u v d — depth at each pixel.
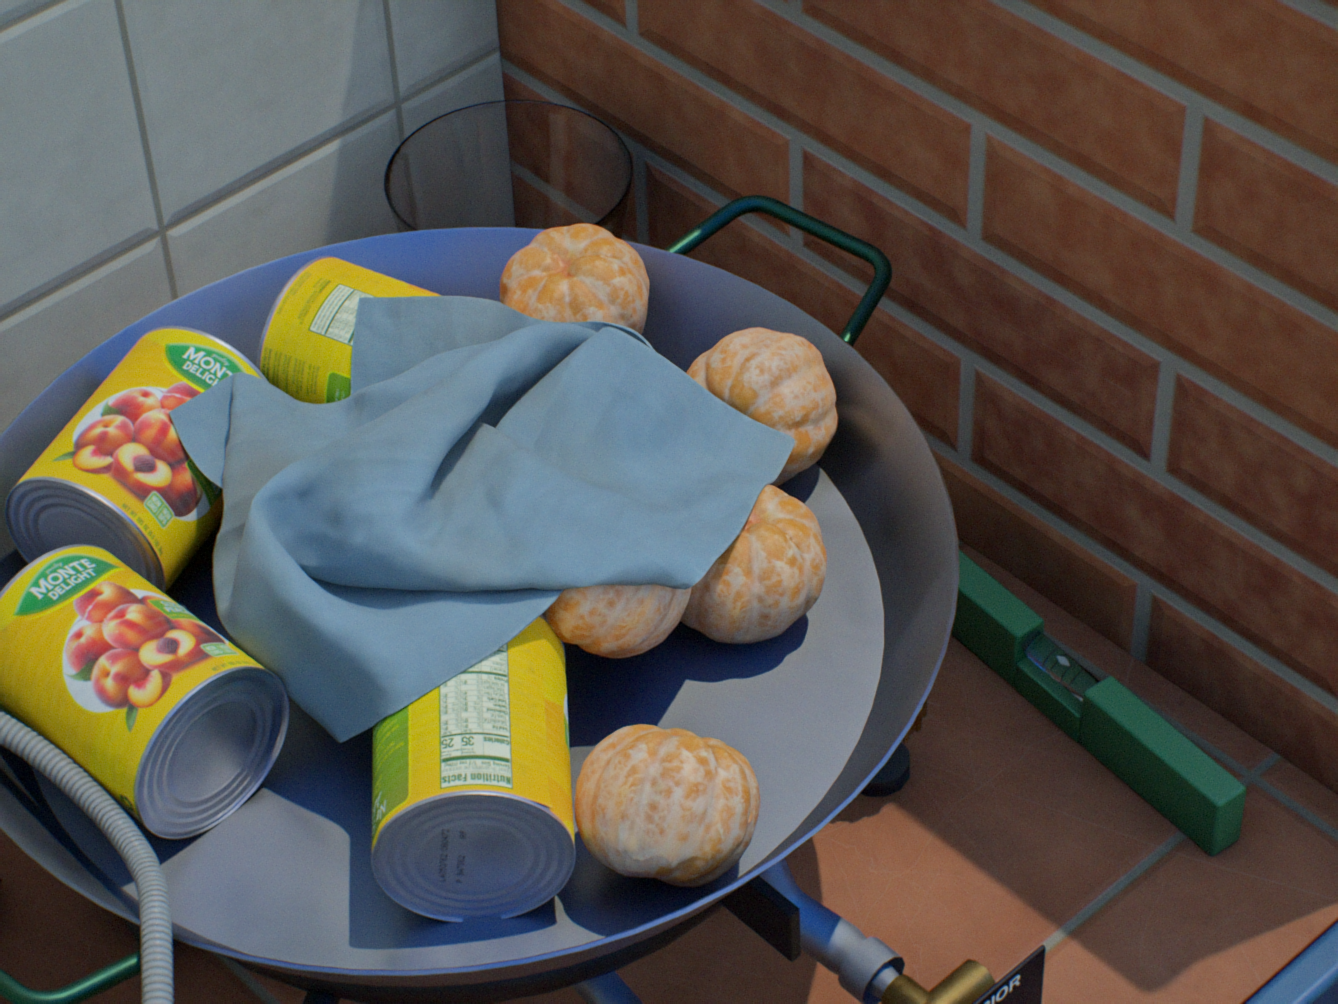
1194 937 1.297
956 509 1.472
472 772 1.090
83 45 1.381
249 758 1.170
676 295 1.347
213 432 1.239
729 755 1.114
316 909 1.142
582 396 1.226
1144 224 1.259
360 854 1.160
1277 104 1.164
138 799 1.130
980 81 1.294
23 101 1.373
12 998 1.062
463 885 1.120
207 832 1.171
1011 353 1.374
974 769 1.372
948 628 1.174
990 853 1.336
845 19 1.344
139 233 1.465
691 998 1.283
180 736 1.130
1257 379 1.254
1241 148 1.191
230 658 1.143
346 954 1.126
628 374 1.232
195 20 1.421
